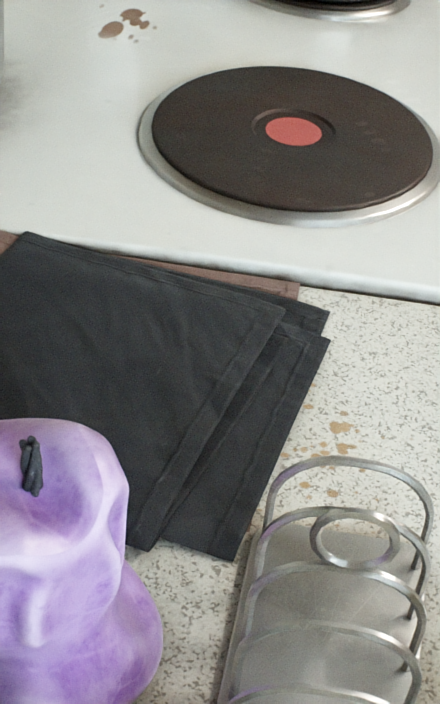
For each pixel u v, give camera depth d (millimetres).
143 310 570
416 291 608
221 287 595
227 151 683
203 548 467
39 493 349
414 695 388
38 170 671
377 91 756
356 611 445
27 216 634
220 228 635
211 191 654
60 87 750
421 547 413
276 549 467
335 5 863
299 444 518
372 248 630
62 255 605
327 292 604
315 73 769
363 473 507
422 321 590
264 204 644
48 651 371
